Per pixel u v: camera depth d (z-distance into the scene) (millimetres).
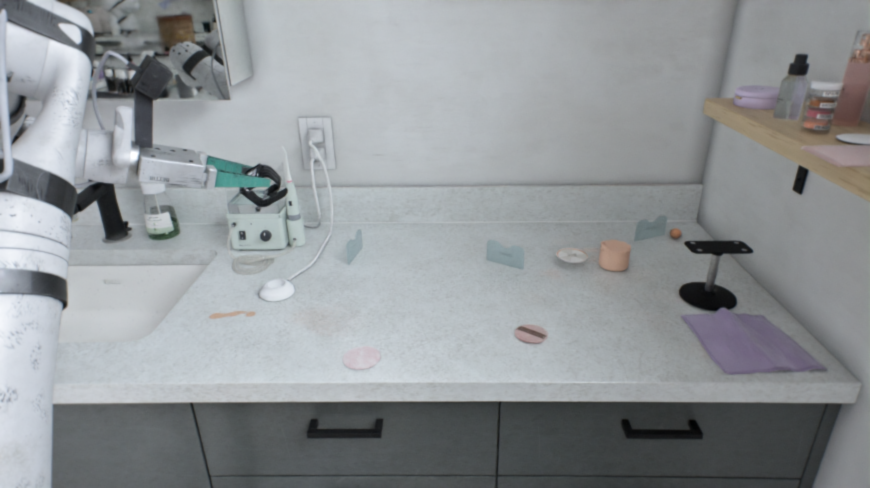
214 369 827
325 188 1273
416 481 902
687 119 1210
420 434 861
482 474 894
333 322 934
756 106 856
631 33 1139
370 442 869
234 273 1093
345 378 804
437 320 936
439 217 1299
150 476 904
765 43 1016
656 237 1219
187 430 863
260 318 948
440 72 1175
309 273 1090
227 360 846
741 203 1097
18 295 432
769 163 1003
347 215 1300
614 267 1072
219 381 802
